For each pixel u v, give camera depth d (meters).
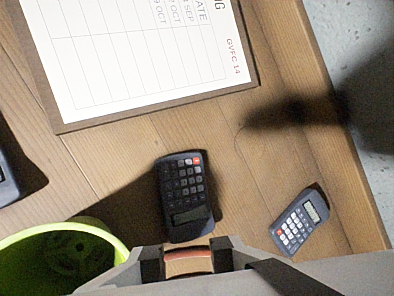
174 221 0.276
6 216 0.225
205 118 0.314
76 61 0.240
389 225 0.363
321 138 0.363
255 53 0.350
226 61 0.314
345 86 0.311
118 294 0.052
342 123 0.325
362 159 0.345
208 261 0.313
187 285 0.052
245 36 0.328
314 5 0.292
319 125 0.353
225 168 0.326
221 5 0.312
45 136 0.238
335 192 0.396
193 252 0.294
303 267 0.055
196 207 0.291
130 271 0.081
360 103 0.305
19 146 0.229
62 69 0.235
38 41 0.227
